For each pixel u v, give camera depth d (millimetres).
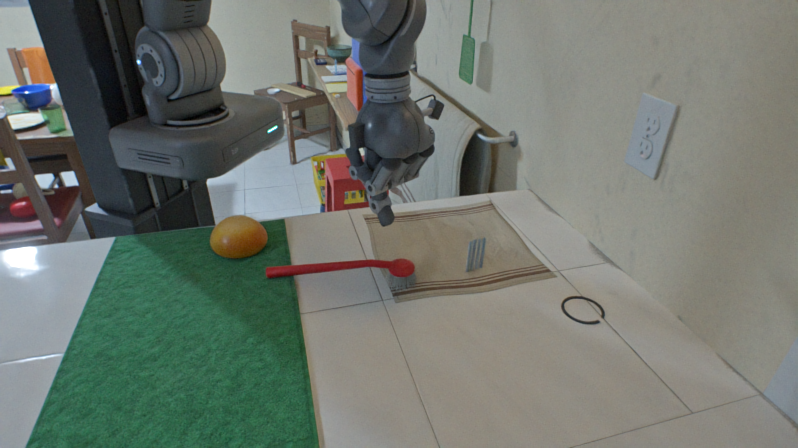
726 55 587
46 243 1774
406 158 629
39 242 1764
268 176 3263
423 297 745
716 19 593
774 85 535
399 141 601
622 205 801
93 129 857
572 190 931
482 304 734
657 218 730
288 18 3525
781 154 538
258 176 3260
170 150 801
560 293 762
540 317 711
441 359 636
